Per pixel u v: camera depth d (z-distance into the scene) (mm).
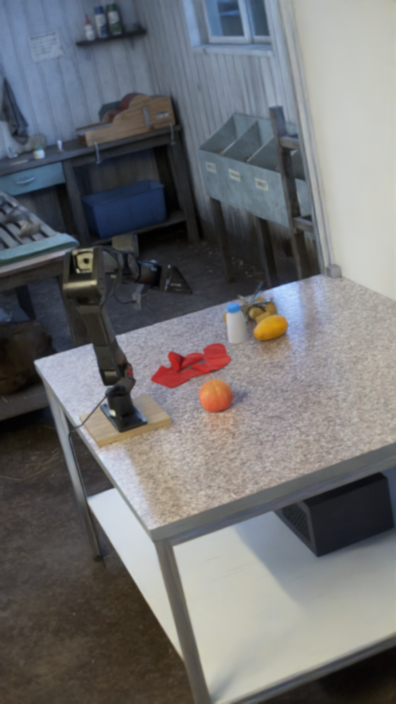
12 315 5439
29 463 4189
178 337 3105
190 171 6780
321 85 3061
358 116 2903
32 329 4367
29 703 2769
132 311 5763
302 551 2813
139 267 2733
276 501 2197
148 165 7122
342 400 2483
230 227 6372
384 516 2807
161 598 2731
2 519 3785
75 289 2403
